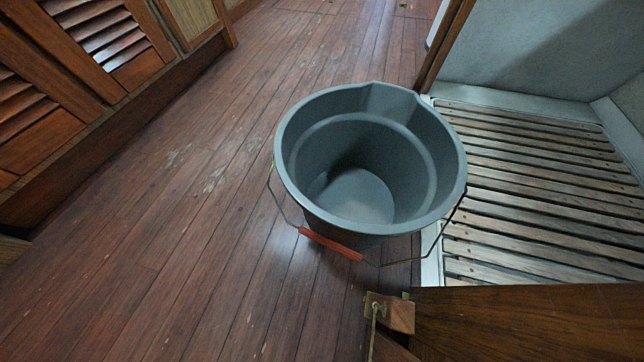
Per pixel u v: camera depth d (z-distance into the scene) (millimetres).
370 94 402
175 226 480
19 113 397
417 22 1136
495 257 448
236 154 602
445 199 246
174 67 717
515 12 597
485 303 210
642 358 103
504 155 609
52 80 422
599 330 121
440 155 331
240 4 1113
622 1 528
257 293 407
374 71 857
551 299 150
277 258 444
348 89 370
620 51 610
